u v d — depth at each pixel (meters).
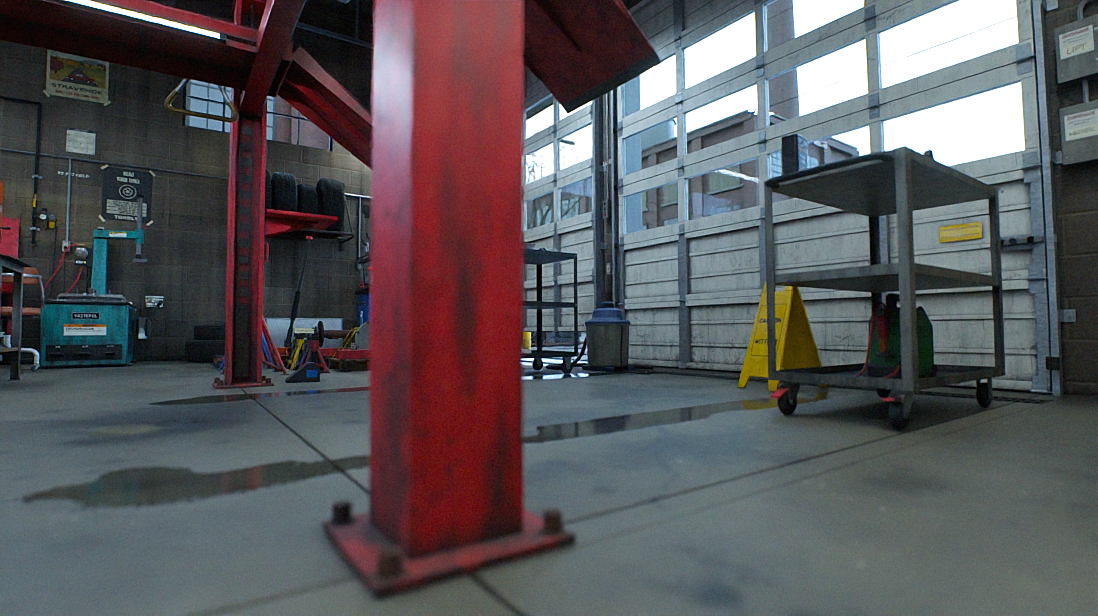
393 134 0.801
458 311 0.769
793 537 0.828
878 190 2.105
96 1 2.167
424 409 0.734
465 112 0.787
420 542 0.724
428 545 0.730
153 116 6.034
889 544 0.794
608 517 0.925
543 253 3.894
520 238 0.834
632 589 0.665
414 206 0.737
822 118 3.522
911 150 1.718
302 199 6.293
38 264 5.425
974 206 2.859
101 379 3.624
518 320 0.826
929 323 2.089
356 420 1.946
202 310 6.248
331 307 7.085
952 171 1.921
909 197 1.689
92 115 5.717
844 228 3.426
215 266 6.340
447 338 0.758
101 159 5.753
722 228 4.154
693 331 4.407
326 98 2.956
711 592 0.656
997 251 2.206
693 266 4.420
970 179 2.027
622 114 5.122
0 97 5.253
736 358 4.067
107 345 4.879
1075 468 1.203
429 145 0.752
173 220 6.114
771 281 2.064
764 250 3.855
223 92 2.904
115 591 0.655
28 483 1.121
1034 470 1.193
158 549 0.785
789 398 2.010
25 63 5.410
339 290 7.152
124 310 4.962
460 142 0.780
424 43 0.753
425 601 0.637
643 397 2.584
